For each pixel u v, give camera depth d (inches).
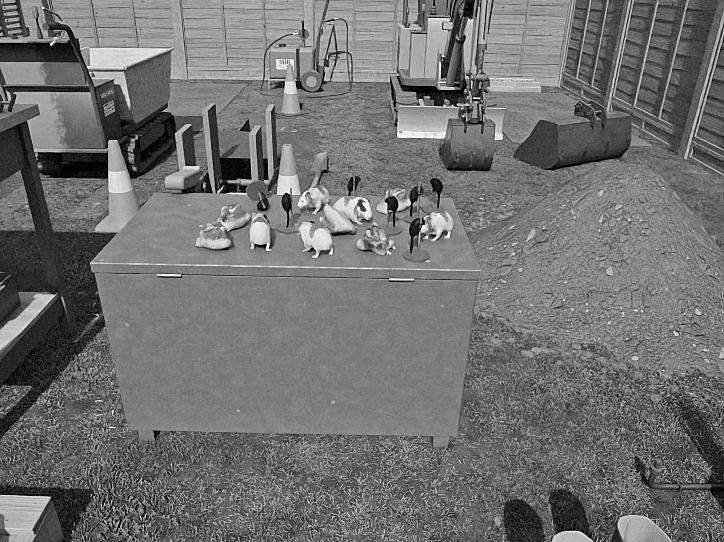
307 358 59.75
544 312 90.93
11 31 263.95
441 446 66.31
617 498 59.92
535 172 161.00
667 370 79.64
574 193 98.08
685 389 76.38
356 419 63.49
